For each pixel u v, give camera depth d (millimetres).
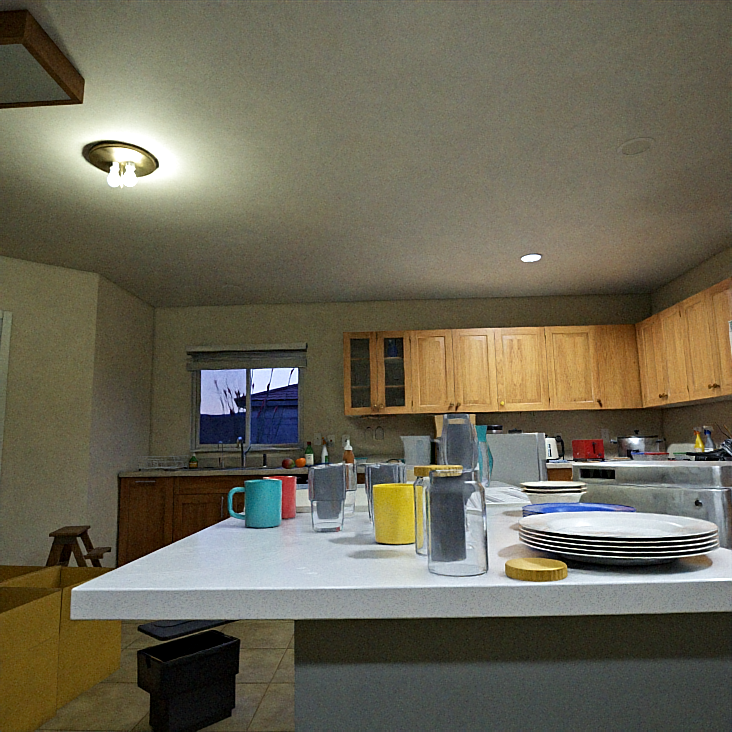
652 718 654
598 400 4873
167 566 794
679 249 4142
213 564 803
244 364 5333
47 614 2239
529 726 658
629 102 2328
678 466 2333
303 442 5308
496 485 2254
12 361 3936
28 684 2114
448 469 828
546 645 670
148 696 2436
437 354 5015
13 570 2911
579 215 3492
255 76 2123
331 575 720
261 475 4628
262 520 1164
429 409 4944
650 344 4710
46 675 2216
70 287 4265
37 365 4044
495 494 1743
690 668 661
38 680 2169
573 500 1244
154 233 3638
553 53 2026
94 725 2175
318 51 1995
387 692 669
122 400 4779
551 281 4909
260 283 4792
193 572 752
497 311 5384
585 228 3707
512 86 2214
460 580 678
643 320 4823
